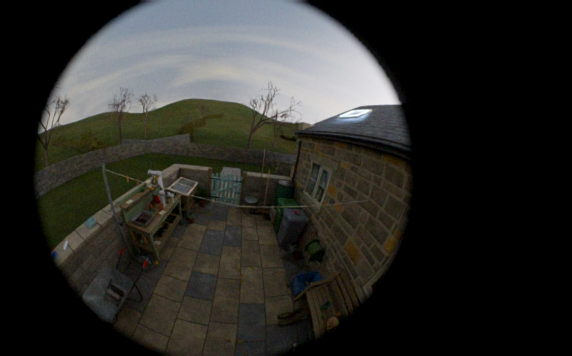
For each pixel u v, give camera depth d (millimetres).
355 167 1355
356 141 1272
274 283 1751
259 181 4039
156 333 654
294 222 2341
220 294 1570
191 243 2658
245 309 1293
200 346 609
